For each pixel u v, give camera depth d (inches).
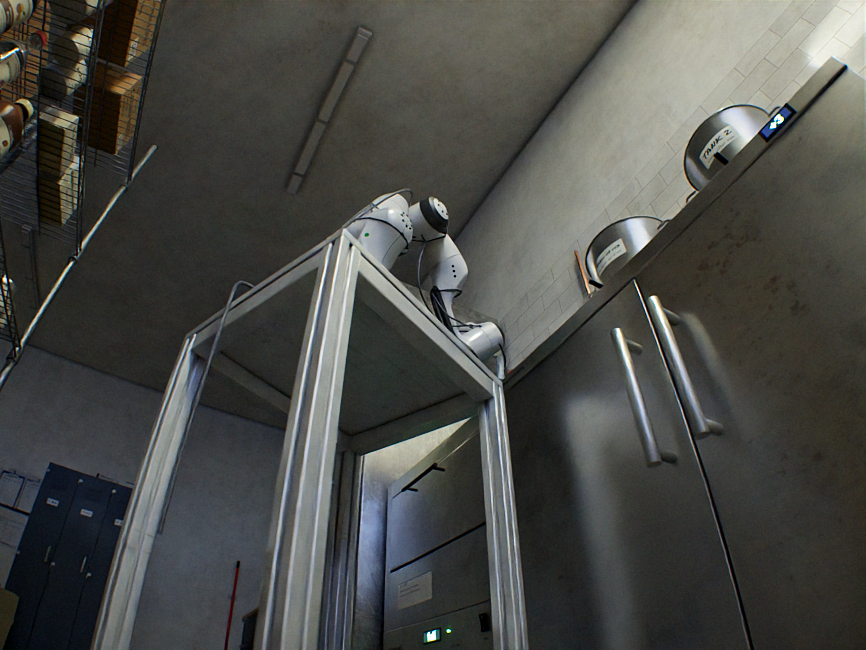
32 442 157.51
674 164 71.49
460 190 132.14
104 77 51.04
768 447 21.58
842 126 22.10
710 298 27.94
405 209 52.64
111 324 168.41
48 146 42.15
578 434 34.62
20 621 110.06
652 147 77.43
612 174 85.51
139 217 134.32
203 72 104.86
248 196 131.36
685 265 30.57
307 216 137.12
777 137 26.20
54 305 160.25
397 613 51.31
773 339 23.24
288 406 38.87
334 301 24.48
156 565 158.46
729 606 20.12
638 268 34.44
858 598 15.10
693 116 70.24
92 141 57.52
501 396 37.98
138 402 191.82
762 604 18.72
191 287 155.81
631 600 25.30
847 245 20.62
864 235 19.86
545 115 116.13
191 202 131.71
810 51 52.07
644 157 78.64
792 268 23.30
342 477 41.38
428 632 44.52
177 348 178.85
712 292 27.93
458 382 35.57
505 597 27.46
